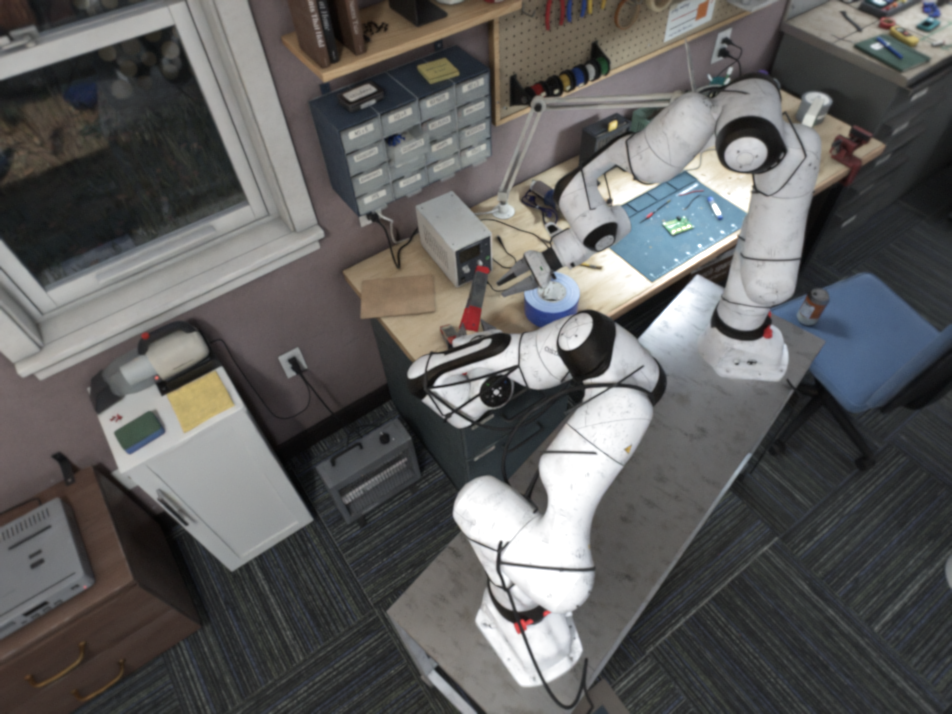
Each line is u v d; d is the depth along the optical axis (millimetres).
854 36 2331
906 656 1883
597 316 986
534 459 1450
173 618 1742
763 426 1484
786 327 1661
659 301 2763
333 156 1521
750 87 1119
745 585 2023
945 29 2344
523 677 1169
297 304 1880
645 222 1965
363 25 1360
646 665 1891
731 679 1861
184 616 1769
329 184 1669
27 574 1485
